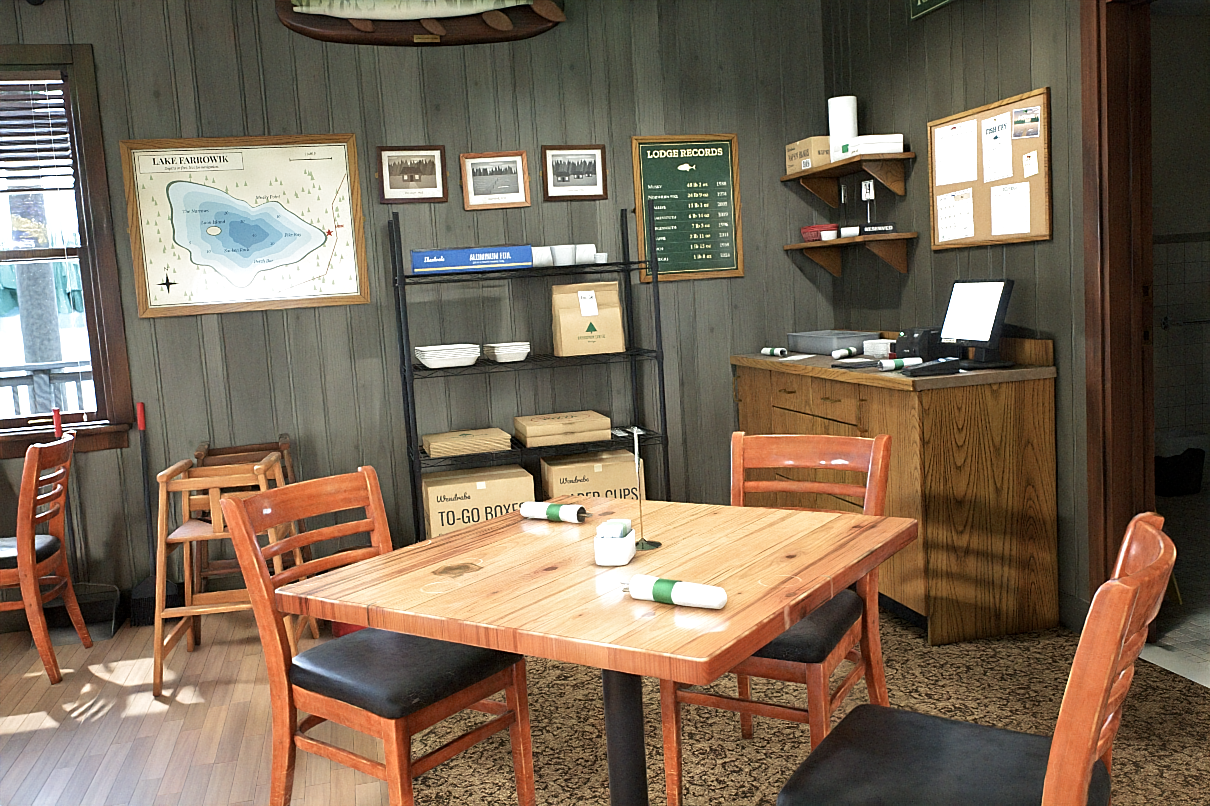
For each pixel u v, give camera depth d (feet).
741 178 16.588
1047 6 11.524
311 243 15.144
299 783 9.470
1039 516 12.011
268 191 14.945
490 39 15.457
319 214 15.134
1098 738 4.725
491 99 15.583
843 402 13.257
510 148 15.710
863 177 15.807
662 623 5.345
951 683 10.752
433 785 9.254
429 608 5.865
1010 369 11.857
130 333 14.724
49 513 12.747
